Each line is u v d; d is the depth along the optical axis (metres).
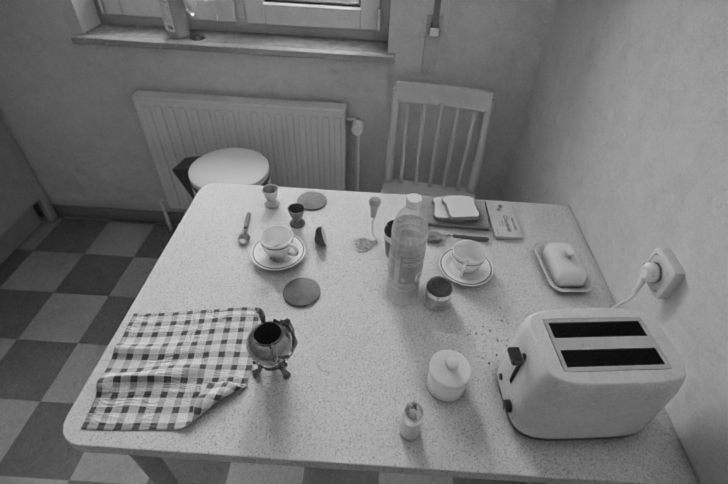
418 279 0.976
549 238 1.219
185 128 1.847
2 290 1.944
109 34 1.705
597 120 1.204
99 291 1.964
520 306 1.032
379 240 1.183
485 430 0.807
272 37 1.762
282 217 1.238
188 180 1.727
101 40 1.671
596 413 0.725
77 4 1.655
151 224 2.314
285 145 1.882
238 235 1.174
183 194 2.086
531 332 0.746
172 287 1.029
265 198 1.299
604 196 1.140
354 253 1.141
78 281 2.002
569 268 1.061
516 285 1.081
